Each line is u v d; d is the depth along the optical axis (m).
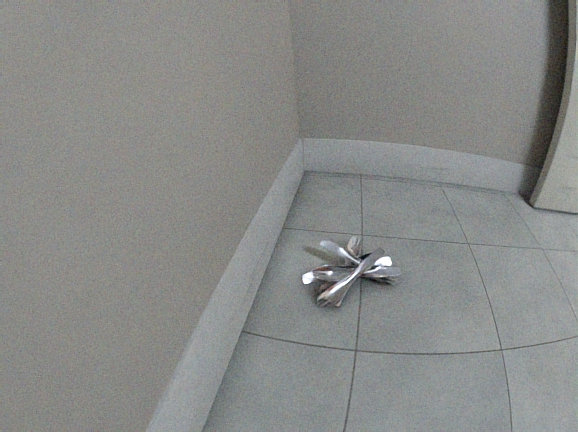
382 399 0.286
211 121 0.295
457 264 0.472
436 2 0.415
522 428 0.156
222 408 0.297
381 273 0.456
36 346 0.088
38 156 0.095
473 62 0.490
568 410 0.121
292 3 0.540
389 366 0.328
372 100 0.685
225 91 0.316
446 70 0.543
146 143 0.193
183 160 0.251
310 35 0.600
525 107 0.491
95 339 0.142
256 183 0.478
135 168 0.185
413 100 0.643
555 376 0.190
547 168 0.491
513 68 0.435
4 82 0.056
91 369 0.131
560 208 0.533
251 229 0.456
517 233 0.509
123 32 0.131
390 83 0.633
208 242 0.321
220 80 0.297
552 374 0.197
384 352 0.350
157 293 0.223
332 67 0.652
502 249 0.477
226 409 0.296
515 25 0.340
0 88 0.055
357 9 0.510
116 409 0.145
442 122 0.652
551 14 0.230
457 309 0.383
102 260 0.156
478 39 0.435
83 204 0.136
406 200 0.693
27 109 0.078
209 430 0.266
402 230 0.588
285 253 0.567
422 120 0.673
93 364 0.134
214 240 0.337
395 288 0.453
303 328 0.410
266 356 0.371
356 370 0.334
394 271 0.455
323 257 0.546
